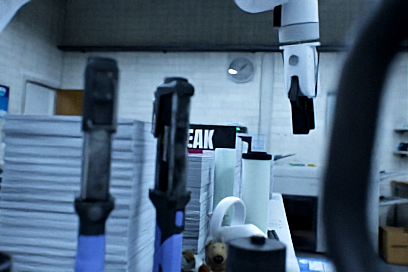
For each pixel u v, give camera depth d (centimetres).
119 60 604.5
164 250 53.9
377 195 422.7
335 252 19.4
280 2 65.0
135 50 592.8
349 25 543.5
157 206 55.4
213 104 573.4
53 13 592.3
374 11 18.0
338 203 19.7
